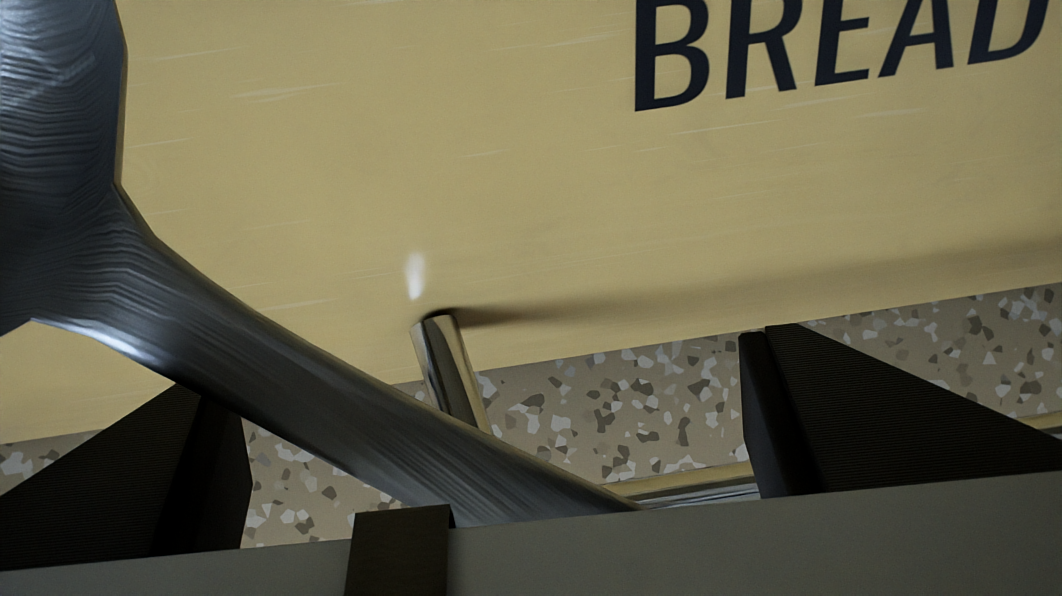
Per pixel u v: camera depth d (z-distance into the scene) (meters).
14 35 0.124
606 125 0.257
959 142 0.274
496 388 0.343
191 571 0.080
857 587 0.074
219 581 0.079
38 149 0.125
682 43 0.246
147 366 0.117
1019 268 0.326
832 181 0.276
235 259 0.267
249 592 0.078
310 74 0.240
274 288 0.276
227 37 0.235
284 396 0.117
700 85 0.252
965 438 0.111
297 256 0.268
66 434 0.337
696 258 0.292
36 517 0.113
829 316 0.338
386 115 0.248
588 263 0.287
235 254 0.266
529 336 0.313
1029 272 0.331
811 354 0.125
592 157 0.262
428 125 0.251
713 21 0.246
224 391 0.117
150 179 0.250
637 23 0.242
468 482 0.121
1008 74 0.264
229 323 0.115
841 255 0.300
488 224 0.270
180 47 0.235
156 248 0.115
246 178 0.253
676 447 0.343
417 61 0.242
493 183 0.263
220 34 0.234
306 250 0.268
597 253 0.284
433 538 0.079
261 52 0.237
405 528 0.080
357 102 0.245
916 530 0.077
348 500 0.337
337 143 0.251
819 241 0.294
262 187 0.255
